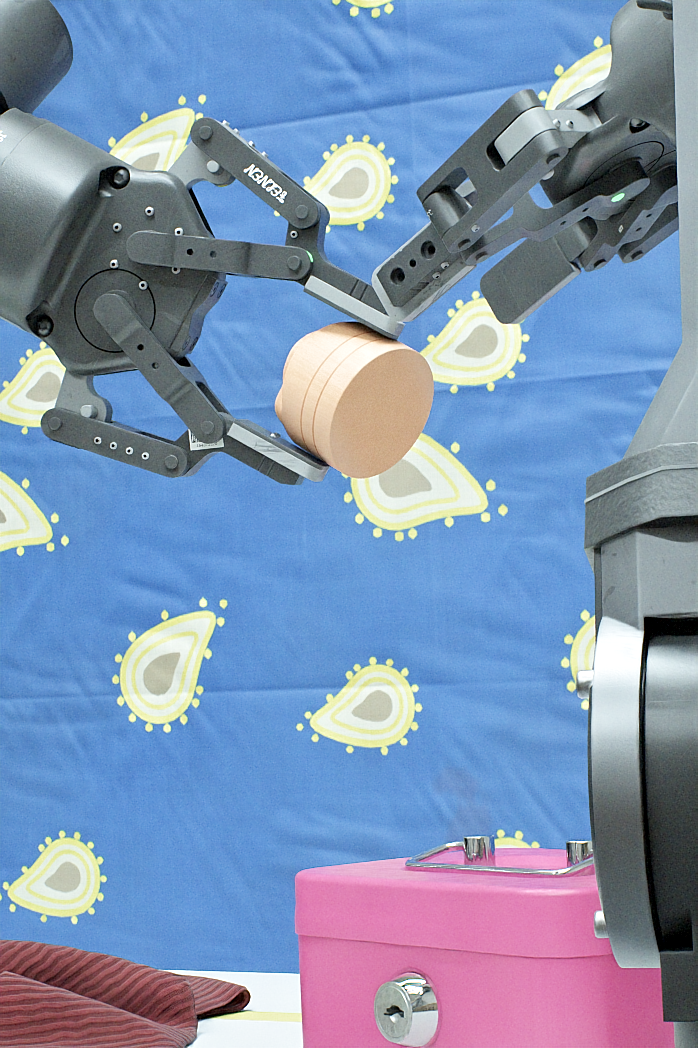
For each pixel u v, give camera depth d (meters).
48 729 1.675
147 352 0.998
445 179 0.902
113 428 1.006
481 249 0.919
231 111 1.613
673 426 0.456
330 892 1.176
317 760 1.576
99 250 1.006
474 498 1.526
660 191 0.933
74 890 1.663
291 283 1.590
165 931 1.628
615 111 0.890
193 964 1.617
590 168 0.903
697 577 0.449
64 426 1.009
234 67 1.612
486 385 1.523
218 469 1.614
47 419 1.011
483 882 1.112
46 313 1.010
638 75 0.884
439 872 1.212
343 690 1.567
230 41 1.614
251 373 1.603
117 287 1.005
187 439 1.006
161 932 1.630
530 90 0.880
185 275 1.000
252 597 1.600
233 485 1.608
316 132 1.583
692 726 0.435
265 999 1.472
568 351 1.497
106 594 1.654
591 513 0.464
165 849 1.629
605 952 1.071
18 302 0.996
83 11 1.670
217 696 1.612
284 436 1.591
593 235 0.984
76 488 1.667
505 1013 1.088
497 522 1.518
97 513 1.658
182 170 1.005
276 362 1.594
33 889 1.679
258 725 1.597
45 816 1.675
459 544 1.530
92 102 1.665
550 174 0.889
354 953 1.164
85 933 1.658
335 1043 1.175
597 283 1.489
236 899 1.603
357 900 1.161
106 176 1.004
